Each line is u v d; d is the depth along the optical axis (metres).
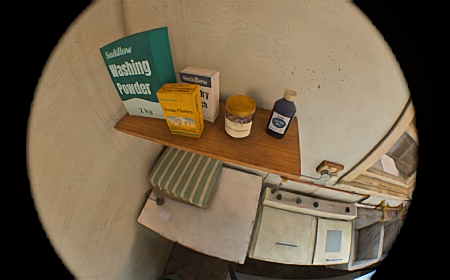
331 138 0.455
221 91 0.466
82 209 0.333
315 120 0.427
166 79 0.340
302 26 0.228
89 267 0.293
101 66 0.312
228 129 0.359
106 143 0.432
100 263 0.374
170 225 0.628
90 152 0.365
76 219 0.298
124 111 0.484
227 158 0.345
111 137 0.451
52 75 0.147
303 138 0.509
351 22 0.148
